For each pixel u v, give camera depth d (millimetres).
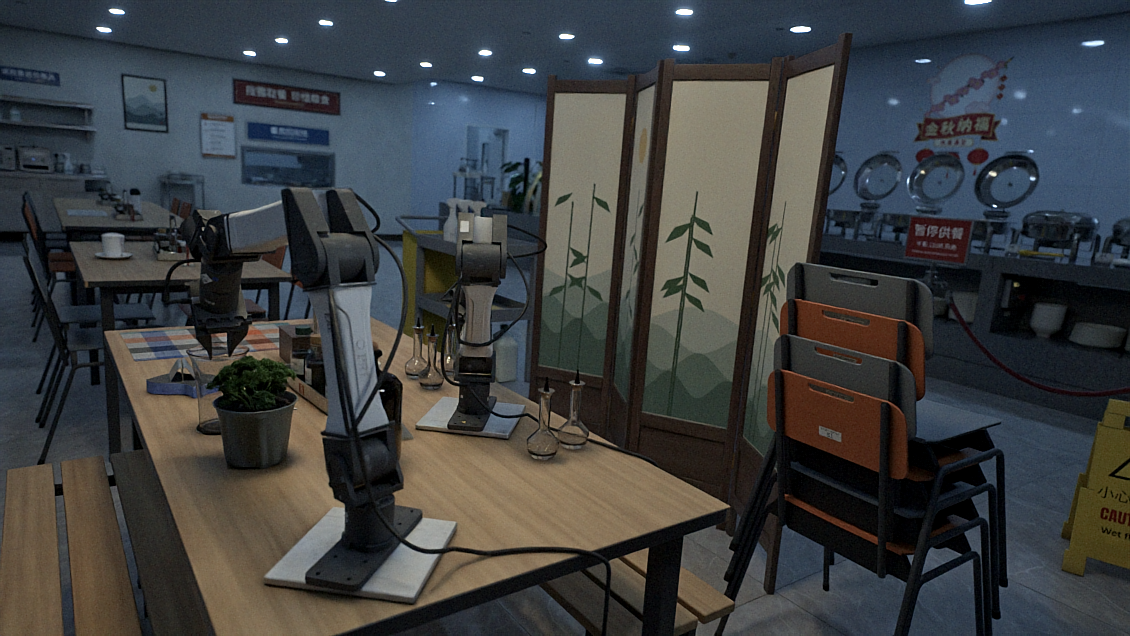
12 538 1503
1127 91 5690
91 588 1347
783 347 1769
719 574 2349
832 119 1968
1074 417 4431
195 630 1244
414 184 12231
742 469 2517
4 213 8644
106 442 3091
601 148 2997
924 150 6945
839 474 1807
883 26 6478
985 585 1862
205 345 1165
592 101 2983
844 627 2118
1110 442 2519
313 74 10945
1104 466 2520
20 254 7966
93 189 9552
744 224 2450
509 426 1404
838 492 1804
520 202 9907
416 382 1689
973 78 6564
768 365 2331
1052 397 4552
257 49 9100
